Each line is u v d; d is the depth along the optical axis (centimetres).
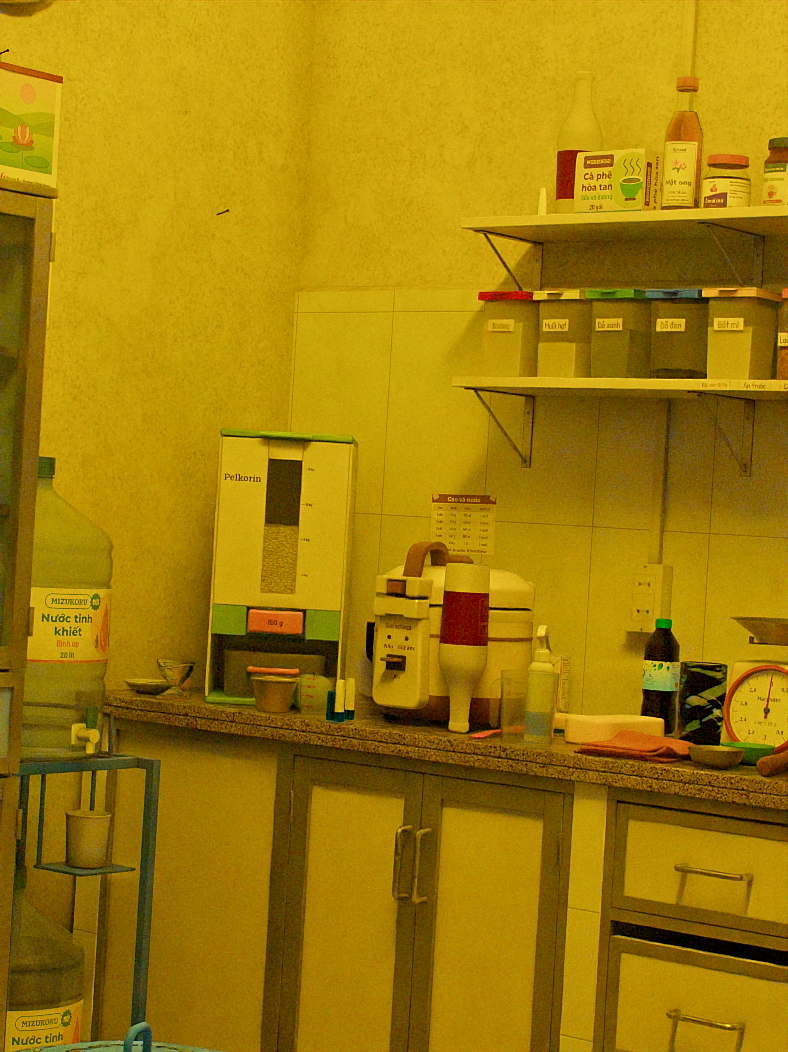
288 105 488.6
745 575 425.3
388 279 479.5
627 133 445.6
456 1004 395.0
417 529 471.2
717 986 363.9
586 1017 377.9
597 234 436.5
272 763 421.5
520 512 456.0
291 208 490.8
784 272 424.1
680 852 368.7
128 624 459.8
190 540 472.0
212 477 476.1
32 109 434.5
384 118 481.6
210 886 429.5
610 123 448.0
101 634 406.9
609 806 376.9
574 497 448.5
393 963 403.4
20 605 377.1
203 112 469.4
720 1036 363.3
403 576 414.2
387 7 482.2
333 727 409.2
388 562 475.4
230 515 436.3
